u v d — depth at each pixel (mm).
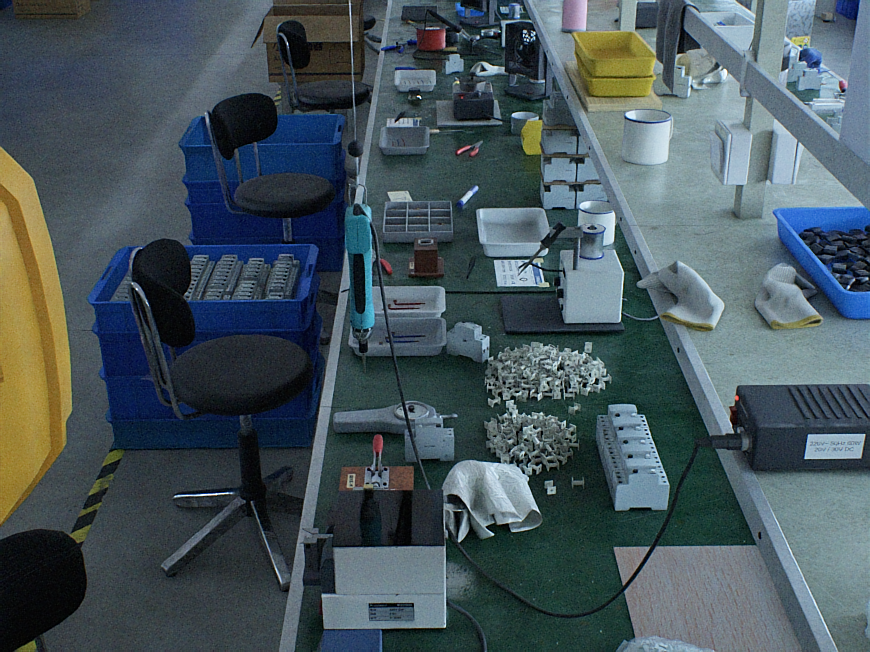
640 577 1591
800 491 1183
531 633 1490
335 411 2014
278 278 3291
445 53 4573
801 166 2158
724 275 1693
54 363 158
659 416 1990
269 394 2607
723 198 1999
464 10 5290
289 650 1462
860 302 1533
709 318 1533
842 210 1820
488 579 1591
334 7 6260
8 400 148
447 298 2446
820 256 1700
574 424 1968
